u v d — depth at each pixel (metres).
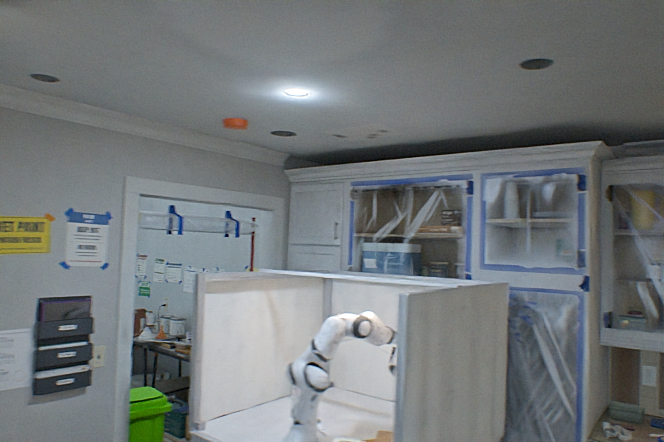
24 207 2.288
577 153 2.488
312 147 3.372
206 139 3.086
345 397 2.968
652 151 2.831
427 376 1.803
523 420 2.509
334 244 3.431
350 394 3.033
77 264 2.485
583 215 2.468
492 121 2.528
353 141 3.136
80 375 2.447
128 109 2.530
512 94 2.081
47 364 2.322
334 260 3.433
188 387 5.124
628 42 1.514
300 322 3.068
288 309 2.980
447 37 1.547
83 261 2.509
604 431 2.427
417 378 1.732
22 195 2.281
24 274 2.285
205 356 2.479
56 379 2.354
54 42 1.672
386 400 2.934
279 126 2.804
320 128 2.819
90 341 2.533
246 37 1.599
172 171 2.939
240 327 2.673
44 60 1.847
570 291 2.482
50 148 2.384
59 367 2.403
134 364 6.102
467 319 2.093
